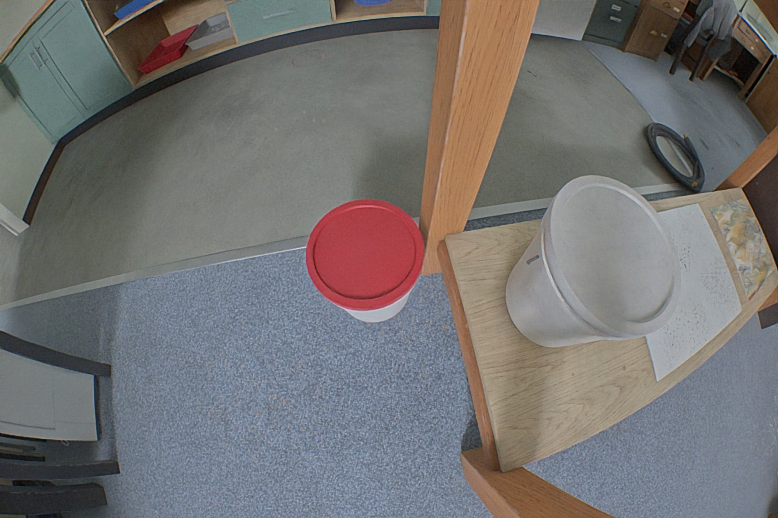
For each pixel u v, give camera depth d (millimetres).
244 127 945
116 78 908
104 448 454
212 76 1147
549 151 880
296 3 966
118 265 710
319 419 558
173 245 739
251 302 670
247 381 588
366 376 600
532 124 937
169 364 591
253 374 595
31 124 730
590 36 1318
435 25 1250
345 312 662
